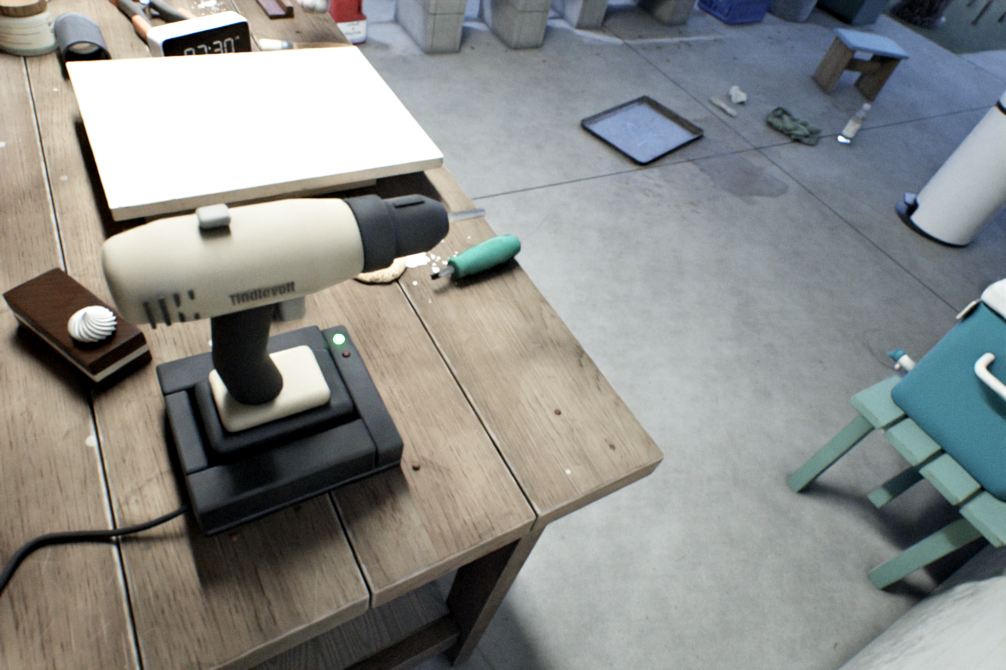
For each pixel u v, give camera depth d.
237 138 0.734
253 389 0.468
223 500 0.462
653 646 1.367
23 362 0.559
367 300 0.691
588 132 2.816
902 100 3.880
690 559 1.524
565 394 0.657
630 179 2.628
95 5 0.995
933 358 1.292
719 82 3.498
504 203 2.339
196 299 0.363
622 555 1.496
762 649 1.411
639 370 1.909
